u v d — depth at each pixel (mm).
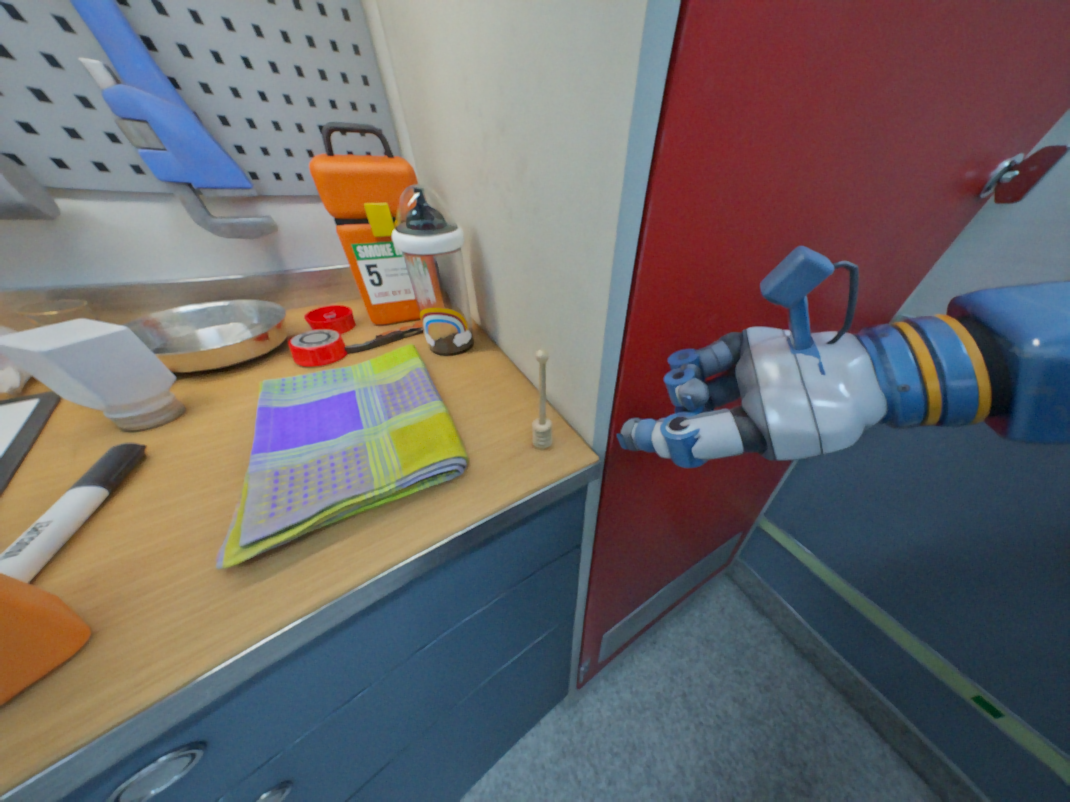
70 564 275
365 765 431
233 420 384
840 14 226
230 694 263
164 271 530
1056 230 476
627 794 786
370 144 553
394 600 306
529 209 312
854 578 783
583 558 482
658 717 864
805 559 857
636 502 470
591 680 868
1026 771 693
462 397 411
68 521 286
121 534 289
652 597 773
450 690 461
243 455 345
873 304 507
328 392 402
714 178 240
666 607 873
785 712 885
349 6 488
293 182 534
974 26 293
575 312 296
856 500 723
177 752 262
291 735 326
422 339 525
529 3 239
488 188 374
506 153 319
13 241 474
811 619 906
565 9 214
